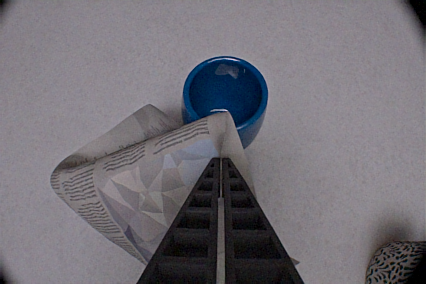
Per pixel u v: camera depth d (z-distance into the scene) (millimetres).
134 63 298
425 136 260
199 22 322
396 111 272
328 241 223
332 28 319
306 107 274
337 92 281
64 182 184
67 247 223
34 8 347
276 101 277
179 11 330
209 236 74
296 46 306
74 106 278
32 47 315
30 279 209
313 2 338
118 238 180
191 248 78
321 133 263
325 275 212
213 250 68
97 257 220
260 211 86
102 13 333
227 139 166
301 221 230
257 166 250
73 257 219
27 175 248
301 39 310
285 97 279
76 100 281
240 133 171
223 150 170
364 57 301
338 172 247
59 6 344
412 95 281
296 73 291
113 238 184
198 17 325
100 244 224
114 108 276
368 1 344
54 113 275
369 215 230
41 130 268
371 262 210
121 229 172
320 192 240
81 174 174
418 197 234
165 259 65
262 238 74
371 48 307
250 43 308
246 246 76
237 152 167
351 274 211
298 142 259
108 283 211
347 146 257
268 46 306
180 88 285
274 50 303
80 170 177
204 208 89
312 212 233
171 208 159
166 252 70
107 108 276
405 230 223
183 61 298
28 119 273
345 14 330
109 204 165
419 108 274
